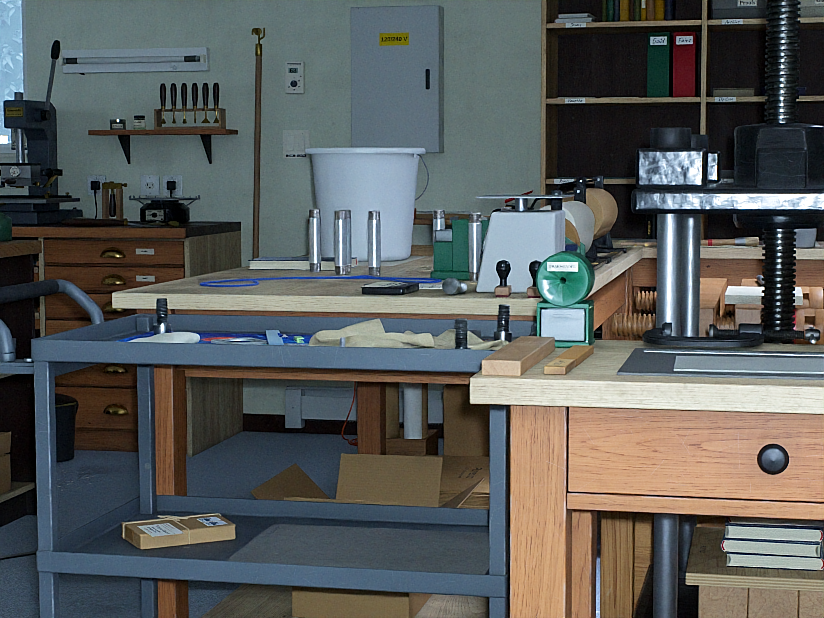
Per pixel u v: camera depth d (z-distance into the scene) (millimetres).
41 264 6296
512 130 6472
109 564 2514
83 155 6880
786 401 1751
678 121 6315
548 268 2109
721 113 6277
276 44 6653
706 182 2231
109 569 2514
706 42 5937
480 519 2838
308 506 2905
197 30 6722
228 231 6597
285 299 2974
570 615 1915
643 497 1838
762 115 6244
